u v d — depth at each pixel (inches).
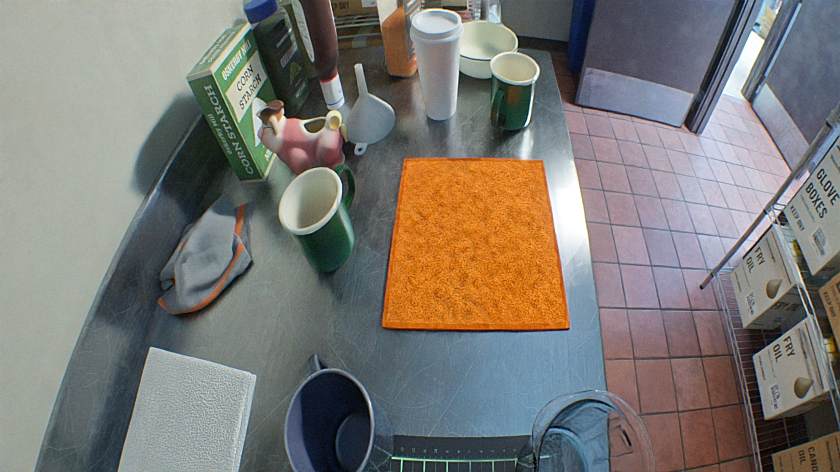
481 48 26.72
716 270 49.02
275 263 16.88
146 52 13.98
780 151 76.06
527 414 12.85
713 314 51.13
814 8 53.03
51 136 8.46
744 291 43.45
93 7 9.51
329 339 14.69
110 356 11.75
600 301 54.14
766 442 37.85
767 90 79.36
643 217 63.19
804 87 62.59
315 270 16.61
